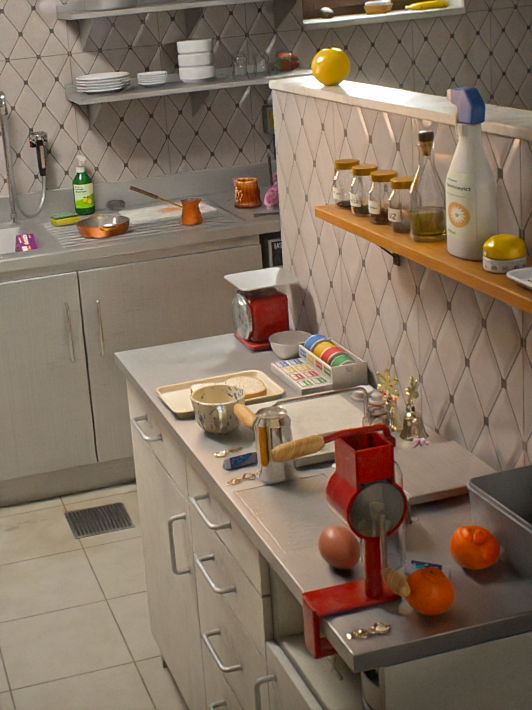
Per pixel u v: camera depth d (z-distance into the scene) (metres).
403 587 1.520
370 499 1.565
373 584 1.609
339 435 1.570
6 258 3.762
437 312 2.101
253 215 4.071
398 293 2.248
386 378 2.190
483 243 1.756
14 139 4.294
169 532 2.409
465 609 1.583
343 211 2.190
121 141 4.401
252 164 4.538
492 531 1.701
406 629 1.549
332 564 1.702
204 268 3.934
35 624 3.242
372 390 2.354
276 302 2.699
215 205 4.326
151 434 2.619
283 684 1.902
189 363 2.667
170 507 2.537
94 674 2.986
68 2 4.242
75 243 3.913
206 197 4.463
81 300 3.845
